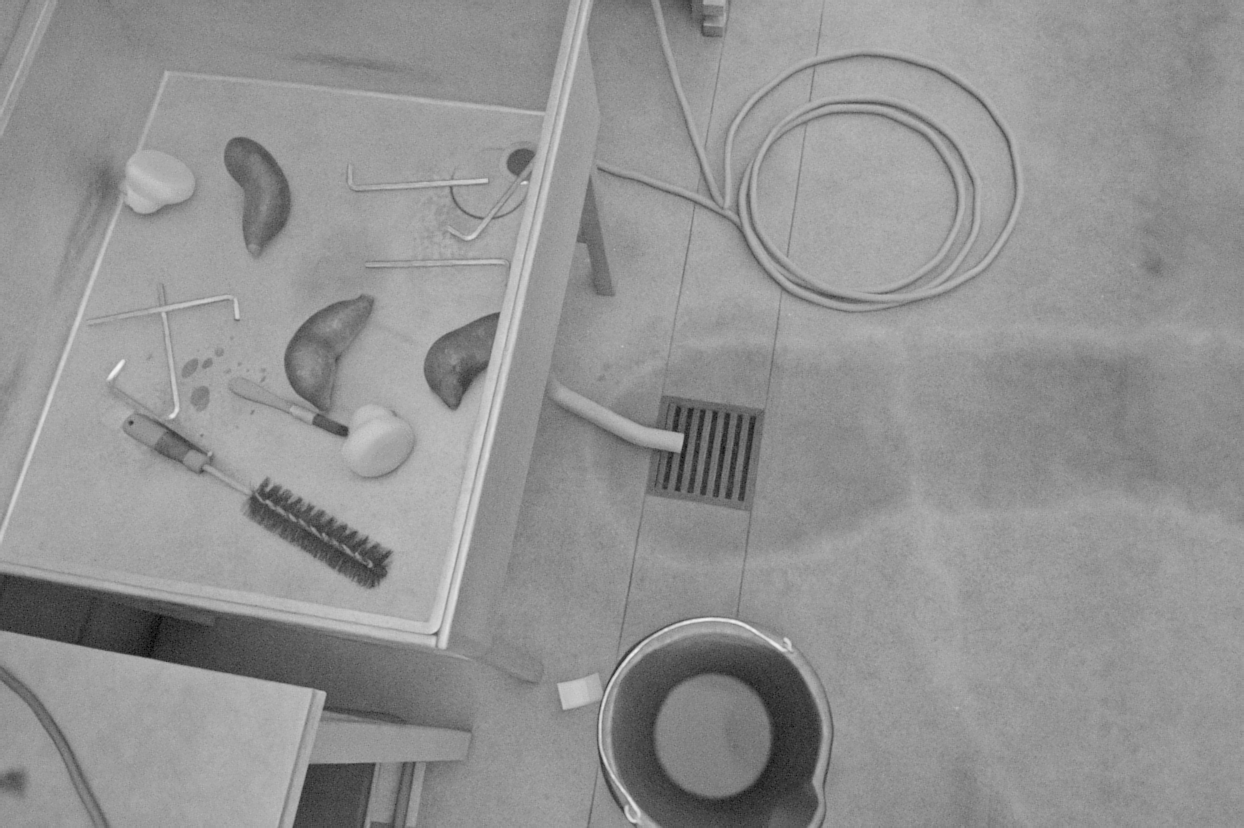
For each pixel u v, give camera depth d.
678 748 1.759
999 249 1.995
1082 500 1.843
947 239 2.008
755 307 2.010
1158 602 1.779
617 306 2.035
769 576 1.845
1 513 1.374
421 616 1.296
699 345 1.995
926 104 2.120
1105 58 2.121
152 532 1.360
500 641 1.440
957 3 2.191
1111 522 1.827
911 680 1.771
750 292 2.021
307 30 1.430
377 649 1.861
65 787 0.943
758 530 1.872
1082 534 1.825
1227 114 2.059
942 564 1.828
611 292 2.022
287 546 1.339
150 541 1.356
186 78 1.585
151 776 0.940
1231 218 1.989
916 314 1.979
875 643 1.795
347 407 1.393
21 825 0.935
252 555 1.339
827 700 1.506
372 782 1.715
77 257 1.452
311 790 1.693
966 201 2.045
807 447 1.914
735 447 1.936
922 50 2.161
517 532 1.907
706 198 2.094
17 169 1.312
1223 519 1.813
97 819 0.922
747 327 1.999
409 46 1.423
